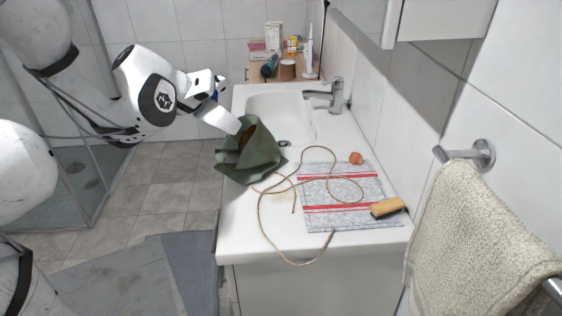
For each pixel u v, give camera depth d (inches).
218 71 92.84
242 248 27.54
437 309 18.75
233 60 91.29
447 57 23.02
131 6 81.46
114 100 26.92
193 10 83.00
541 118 15.61
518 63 16.78
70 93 23.83
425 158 26.92
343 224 29.27
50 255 68.61
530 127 16.36
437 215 19.19
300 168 36.29
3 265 14.42
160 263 25.17
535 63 15.77
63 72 23.03
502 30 17.73
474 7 17.98
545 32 15.13
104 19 82.75
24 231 73.32
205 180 88.09
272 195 32.91
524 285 12.87
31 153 12.82
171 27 85.01
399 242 27.86
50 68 21.33
